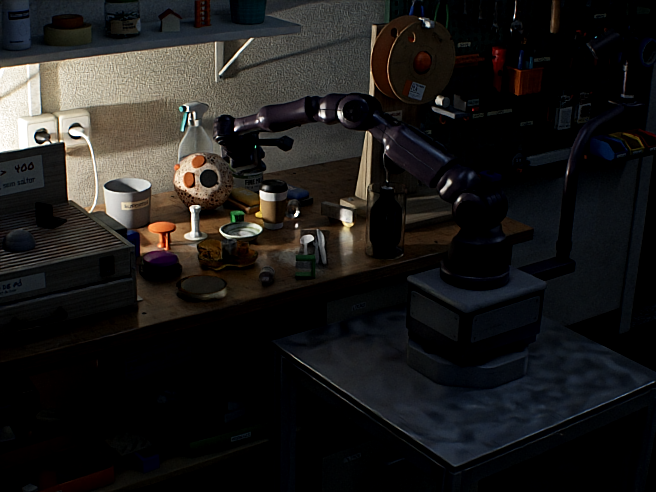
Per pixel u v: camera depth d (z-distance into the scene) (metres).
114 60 2.594
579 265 3.863
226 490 2.875
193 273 2.291
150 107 2.692
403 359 2.141
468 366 2.025
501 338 2.045
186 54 2.701
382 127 2.084
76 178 2.639
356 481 2.572
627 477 2.179
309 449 2.456
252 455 2.761
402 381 2.058
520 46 3.306
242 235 2.476
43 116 2.503
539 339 2.235
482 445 1.853
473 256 2.012
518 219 3.597
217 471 2.954
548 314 3.851
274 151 2.951
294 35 2.865
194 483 2.869
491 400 1.998
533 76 3.304
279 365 2.191
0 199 2.204
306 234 2.516
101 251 2.046
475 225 1.997
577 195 3.733
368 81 3.056
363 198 2.692
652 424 2.124
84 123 2.553
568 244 2.149
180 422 2.440
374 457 2.581
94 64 2.567
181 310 2.123
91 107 2.600
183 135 2.773
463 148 3.318
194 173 2.561
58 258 2.012
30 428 2.394
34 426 2.403
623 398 2.026
